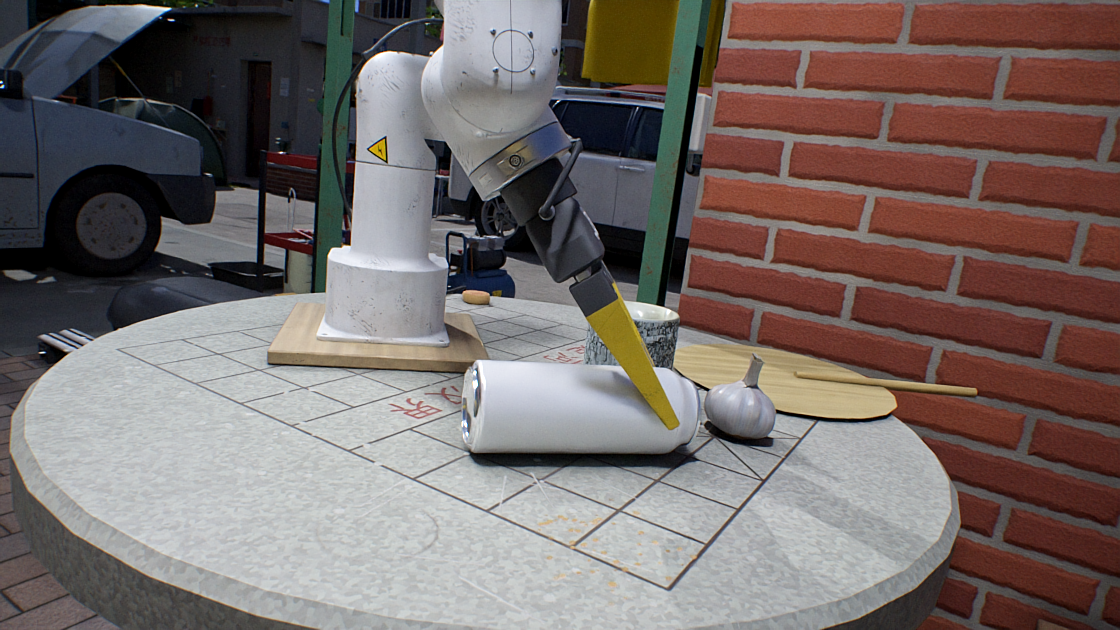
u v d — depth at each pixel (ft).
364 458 1.569
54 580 4.599
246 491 1.366
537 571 1.223
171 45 43.771
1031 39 2.829
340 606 1.066
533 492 1.513
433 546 1.259
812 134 3.308
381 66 2.212
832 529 1.512
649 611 1.149
